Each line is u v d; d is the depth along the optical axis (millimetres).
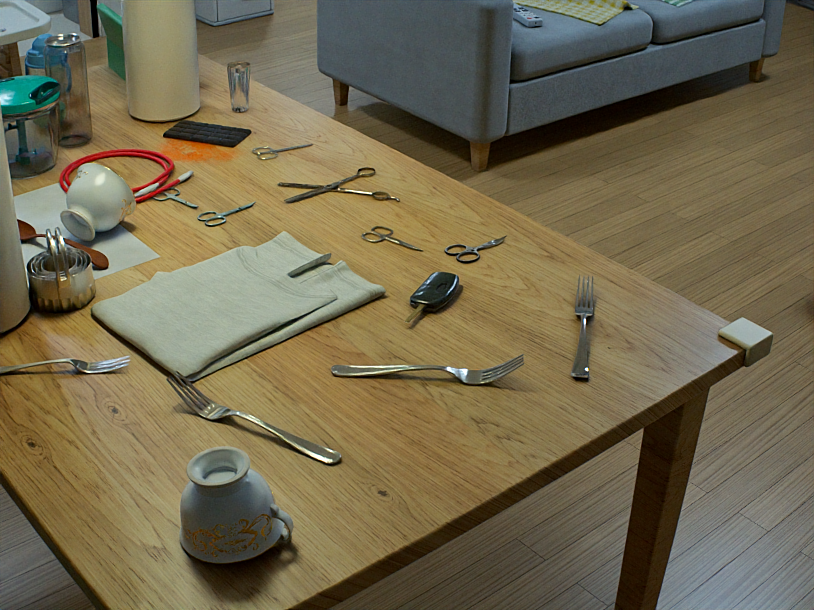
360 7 3446
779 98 4050
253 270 1391
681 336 1303
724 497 2121
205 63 2071
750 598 1885
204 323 1278
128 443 1103
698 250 2986
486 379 1209
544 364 1246
